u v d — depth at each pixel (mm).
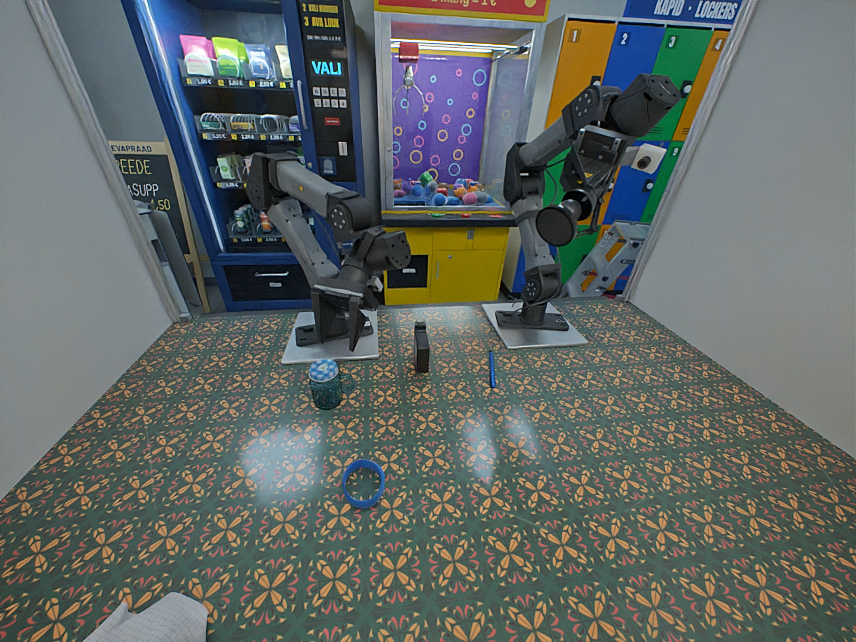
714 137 739
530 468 512
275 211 683
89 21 1886
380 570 391
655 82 477
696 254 794
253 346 764
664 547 420
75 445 525
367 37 2051
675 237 847
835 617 364
